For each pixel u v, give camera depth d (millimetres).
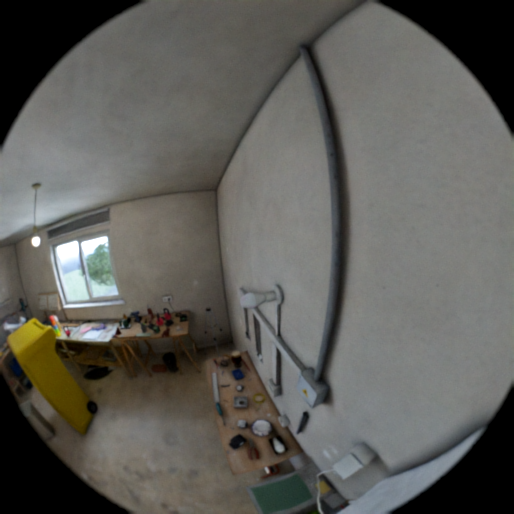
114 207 1593
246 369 1223
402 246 175
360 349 257
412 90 62
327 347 340
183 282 2187
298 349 504
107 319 1762
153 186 1423
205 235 2186
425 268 141
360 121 178
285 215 492
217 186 1959
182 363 2060
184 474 420
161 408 1185
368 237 234
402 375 154
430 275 133
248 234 893
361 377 243
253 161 680
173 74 226
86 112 164
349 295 289
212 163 1151
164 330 1733
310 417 428
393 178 165
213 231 2216
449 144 61
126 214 1694
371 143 178
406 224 163
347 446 216
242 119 595
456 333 82
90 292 1633
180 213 1998
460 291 87
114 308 1804
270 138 491
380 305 219
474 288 66
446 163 78
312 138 305
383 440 125
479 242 58
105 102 189
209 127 628
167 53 129
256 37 136
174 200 1929
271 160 516
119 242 1720
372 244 228
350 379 273
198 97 384
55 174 327
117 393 1132
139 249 1862
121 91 189
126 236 1751
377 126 153
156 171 1052
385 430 136
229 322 2572
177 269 2123
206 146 839
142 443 605
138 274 1909
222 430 637
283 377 657
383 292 213
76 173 492
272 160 509
